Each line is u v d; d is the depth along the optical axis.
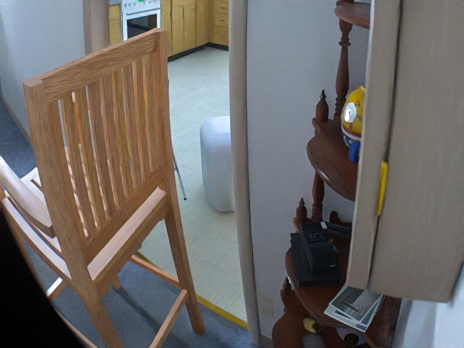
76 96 0.594
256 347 1.138
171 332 1.079
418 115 0.203
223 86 4.279
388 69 0.206
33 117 0.429
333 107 0.917
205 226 1.901
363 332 0.567
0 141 1.742
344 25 0.821
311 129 0.945
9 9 1.881
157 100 0.971
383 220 0.217
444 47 0.194
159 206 0.954
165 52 0.980
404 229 0.212
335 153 0.727
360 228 0.223
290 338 0.805
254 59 0.982
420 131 0.203
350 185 0.616
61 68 0.540
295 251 0.779
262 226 1.047
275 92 0.970
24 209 0.450
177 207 1.052
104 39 1.365
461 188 0.197
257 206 1.042
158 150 0.995
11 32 1.895
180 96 3.789
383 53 0.206
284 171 0.990
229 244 1.795
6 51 2.044
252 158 1.024
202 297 1.358
